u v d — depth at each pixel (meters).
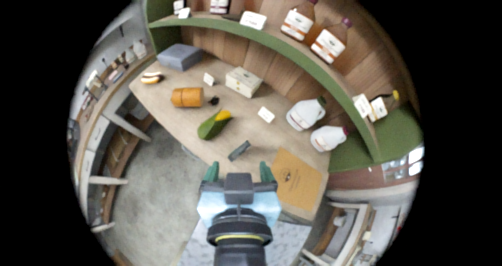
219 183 0.133
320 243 0.870
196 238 0.234
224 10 0.172
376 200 0.481
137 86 0.333
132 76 0.398
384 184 0.378
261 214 0.091
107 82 0.252
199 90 0.317
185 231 0.829
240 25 0.150
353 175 0.732
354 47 0.119
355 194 0.818
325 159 0.450
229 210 0.087
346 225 0.888
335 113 0.382
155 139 1.069
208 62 0.472
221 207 0.095
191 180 1.056
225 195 0.093
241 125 0.396
